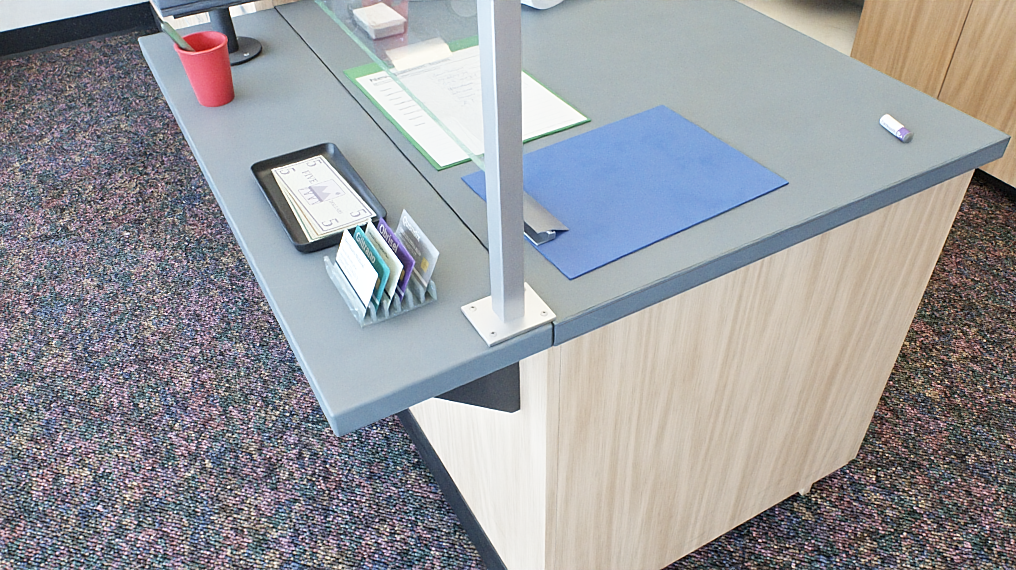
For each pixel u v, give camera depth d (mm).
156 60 1261
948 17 2103
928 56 2190
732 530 1454
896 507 1482
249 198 972
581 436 969
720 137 1050
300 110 1131
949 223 1127
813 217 917
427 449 1519
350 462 1587
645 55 1233
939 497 1495
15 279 2033
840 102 1111
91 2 3021
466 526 1447
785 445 1285
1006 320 1838
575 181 977
